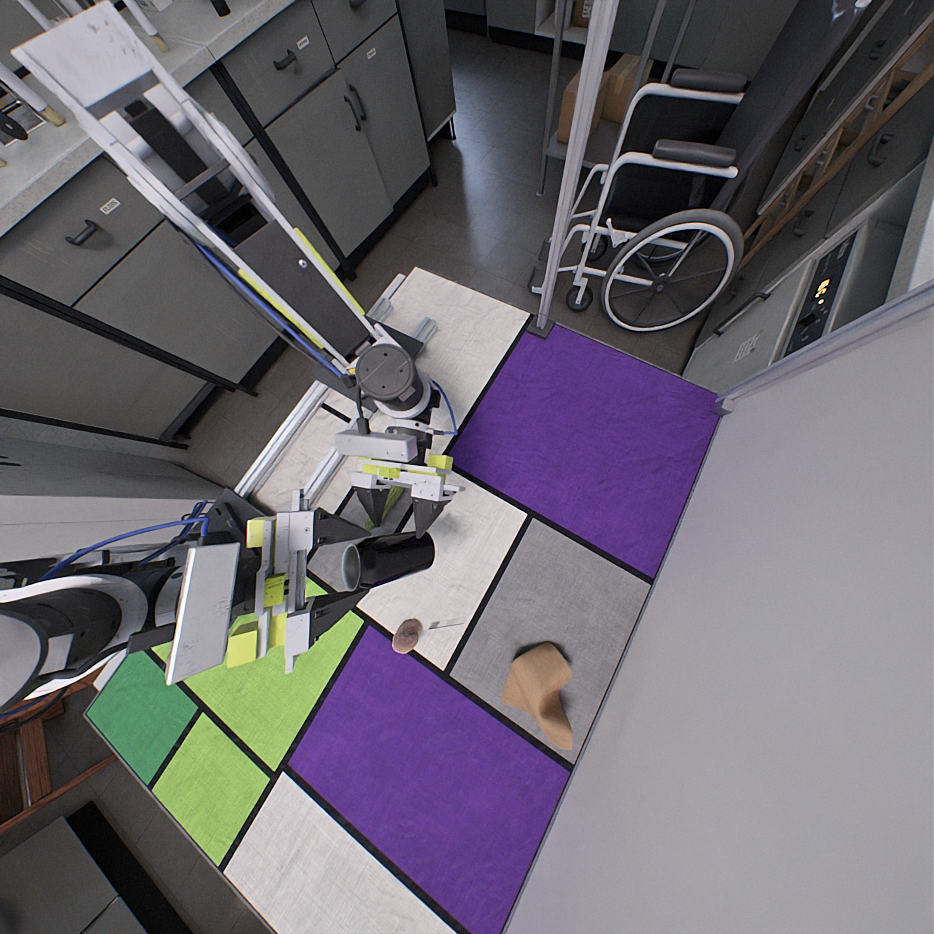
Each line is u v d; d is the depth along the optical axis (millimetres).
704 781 239
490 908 357
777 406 390
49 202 703
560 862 331
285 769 414
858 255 609
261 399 1489
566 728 348
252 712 437
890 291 438
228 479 1381
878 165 653
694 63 1800
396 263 1670
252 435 1436
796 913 159
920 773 146
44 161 680
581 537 472
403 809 392
